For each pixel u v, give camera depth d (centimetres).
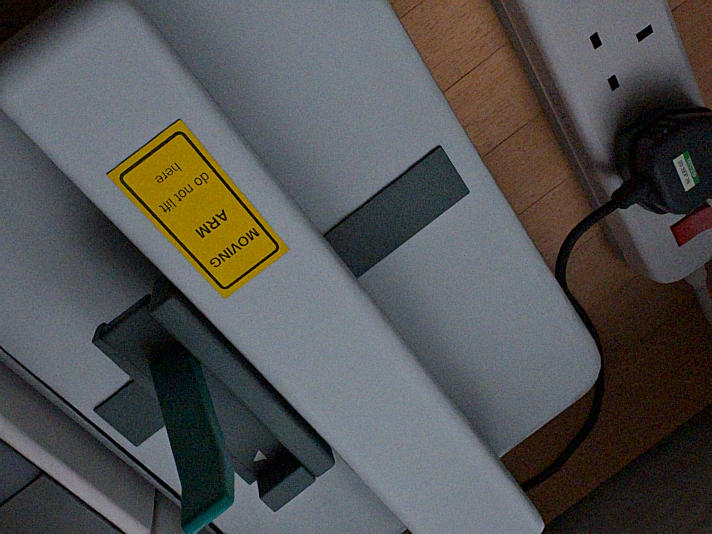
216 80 22.9
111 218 18.4
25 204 22.8
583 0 28.4
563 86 29.7
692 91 31.2
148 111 17.5
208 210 18.8
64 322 24.5
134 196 18.1
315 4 22.8
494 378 30.4
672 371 41.7
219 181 18.6
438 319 28.5
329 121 24.3
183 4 21.8
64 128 17.2
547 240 36.1
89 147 17.5
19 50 16.6
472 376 30.0
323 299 20.7
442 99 25.3
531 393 31.2
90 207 23.3
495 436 31.6
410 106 24.9
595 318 38.8
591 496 45.9
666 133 28.9
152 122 17.6
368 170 25.3
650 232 33.4
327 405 22.1
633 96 30.5
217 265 19.4
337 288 20.7
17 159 22.2
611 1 28.7
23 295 23.8
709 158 29.7
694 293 39.9
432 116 25.2
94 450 26.7
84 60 16.7
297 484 23.4
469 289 28.4
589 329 37.8
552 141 34.1
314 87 23.8
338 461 29.8
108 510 25.3
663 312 39.9
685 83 30.9
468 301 28.6
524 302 29.3
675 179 29.6
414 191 26.0
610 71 29.8
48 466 24.0
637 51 29.8
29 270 23.6
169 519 28.1
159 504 28.3
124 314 21.1
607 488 45.7
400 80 24.4
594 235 36.8
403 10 30.0
